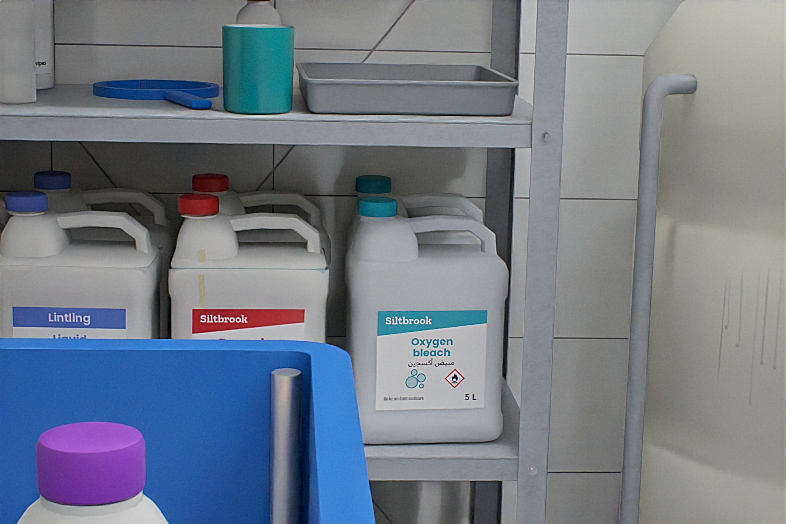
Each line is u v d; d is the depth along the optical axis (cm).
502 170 211.0
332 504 80.1
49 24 194.4
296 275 177.6
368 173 213.1
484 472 180.0
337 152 212.2
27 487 111.7
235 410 111.6
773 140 157.6
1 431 110.8
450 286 179.2
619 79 212.8
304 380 110.9
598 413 222.2
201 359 110.7
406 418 181.9
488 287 179.8
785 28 158.4
